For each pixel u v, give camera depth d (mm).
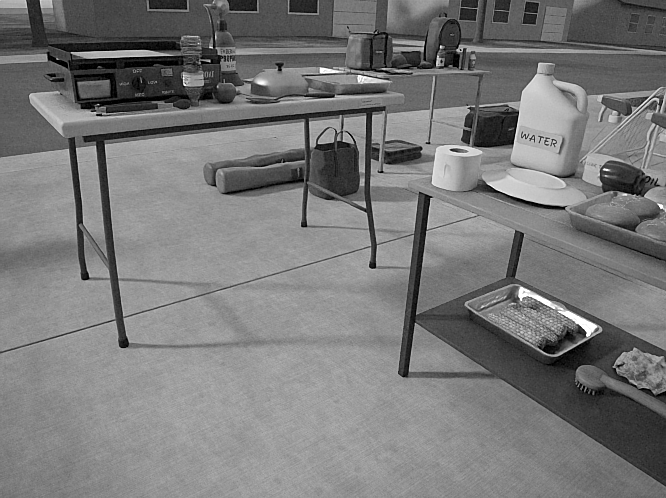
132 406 1412
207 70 1622
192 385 1504
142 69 1504
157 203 2872
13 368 1531
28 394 1431
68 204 2812
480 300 1523
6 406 1382
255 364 1607
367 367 1614
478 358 1326
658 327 1878
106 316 1816
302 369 1593
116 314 1606
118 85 1480
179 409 1411
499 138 4444
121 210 2756
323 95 1772
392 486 1204
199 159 3726
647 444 1061
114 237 2434
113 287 1587
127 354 1623
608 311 1975
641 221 1014
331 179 2967
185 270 2158
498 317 1430
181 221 2645
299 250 2379
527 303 1512
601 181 1274
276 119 1711
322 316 1875
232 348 1677
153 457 1253
